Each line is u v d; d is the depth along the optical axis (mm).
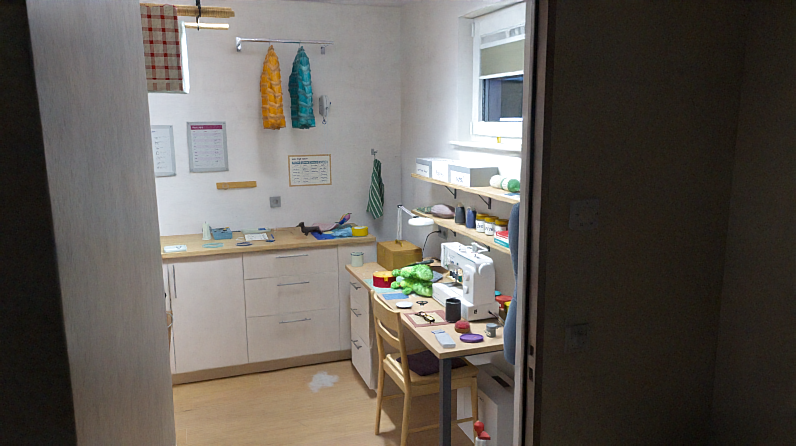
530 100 1623
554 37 1559
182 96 4109
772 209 1725
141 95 1070
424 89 4151
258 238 4072
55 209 341
